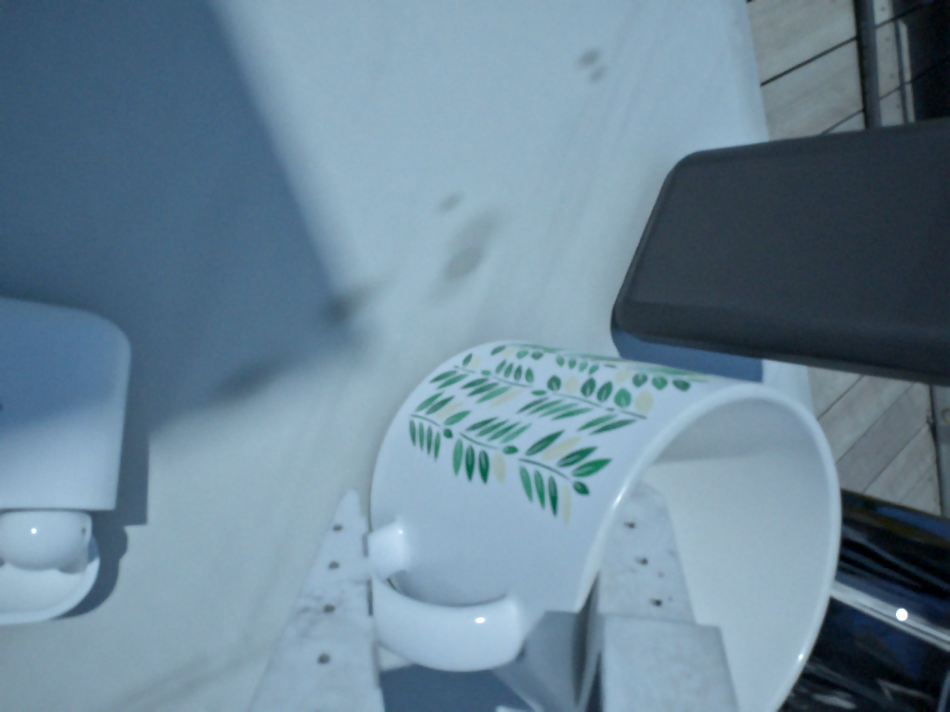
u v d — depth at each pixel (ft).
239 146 0.543
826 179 0.635
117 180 0.499
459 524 0.516
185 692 0.577
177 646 0.569
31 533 0.418
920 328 0.523
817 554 0.579
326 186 0.586
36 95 0.466
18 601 0.480
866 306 0.561
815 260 0.611
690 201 0.751
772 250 0.648
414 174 0.630
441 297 0.663
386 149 0.611
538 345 0.654
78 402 0.434
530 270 0.718
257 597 0.601
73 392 0.433
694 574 0.664
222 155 0.536
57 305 0.453
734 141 0.873
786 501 0.596
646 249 0.772
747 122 0.887
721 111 0.852
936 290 0.525
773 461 0.590
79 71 0.478
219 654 0.589
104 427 0.444
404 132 0.619
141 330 0.521
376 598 0.478
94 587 0.528
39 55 0.464
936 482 6.417
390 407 0.649
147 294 0.520
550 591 0.431
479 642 0.445
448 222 0.656
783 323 0.611
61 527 0.427
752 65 0.889
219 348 0.555
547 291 0.735
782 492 0.597
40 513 0.424
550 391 0.530
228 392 0.564
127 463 0.529
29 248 0.475
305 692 0.340
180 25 0.508
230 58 0.530
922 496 6.284
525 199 0.703
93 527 0.522
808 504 0.579
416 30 0.612
